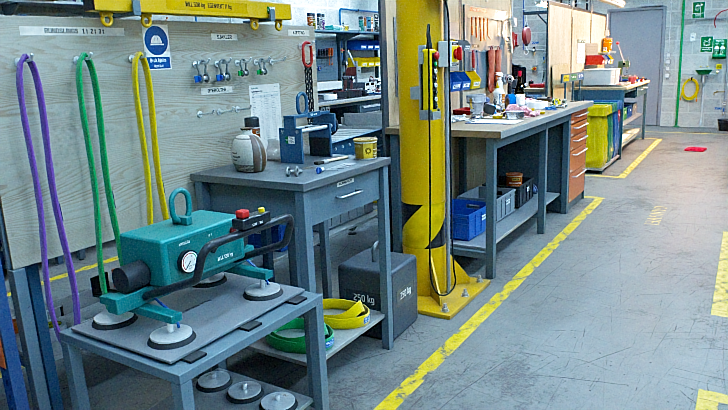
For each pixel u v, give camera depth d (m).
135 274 1.749
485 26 5.049
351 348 2.847
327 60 7.714
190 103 2.435
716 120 10.339
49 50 1.918
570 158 5.035
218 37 2.530
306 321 2.283
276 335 2.501
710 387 2.372
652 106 10.845
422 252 3.319
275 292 2.051
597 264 3.838
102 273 2.093
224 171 2.457
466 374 2.568
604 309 3.158
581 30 7.915
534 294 3.400
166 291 1.722
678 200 5.387
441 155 3.246
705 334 2.822
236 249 2.007
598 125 6.628
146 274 1.780
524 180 4.928
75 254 4.485
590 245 4.224
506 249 4.215
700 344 2.728
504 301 3.321
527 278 3.649
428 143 3.185
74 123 2.016
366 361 2.717
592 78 7.601
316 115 2.660
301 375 2.615
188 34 2.394
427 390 2.456
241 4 2.458
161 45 2.288
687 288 3.383
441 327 3.032
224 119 2.602
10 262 1.883
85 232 2.086
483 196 4.638
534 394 2.391
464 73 4.335
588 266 3.809
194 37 2.421
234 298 2.054
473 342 2.856
